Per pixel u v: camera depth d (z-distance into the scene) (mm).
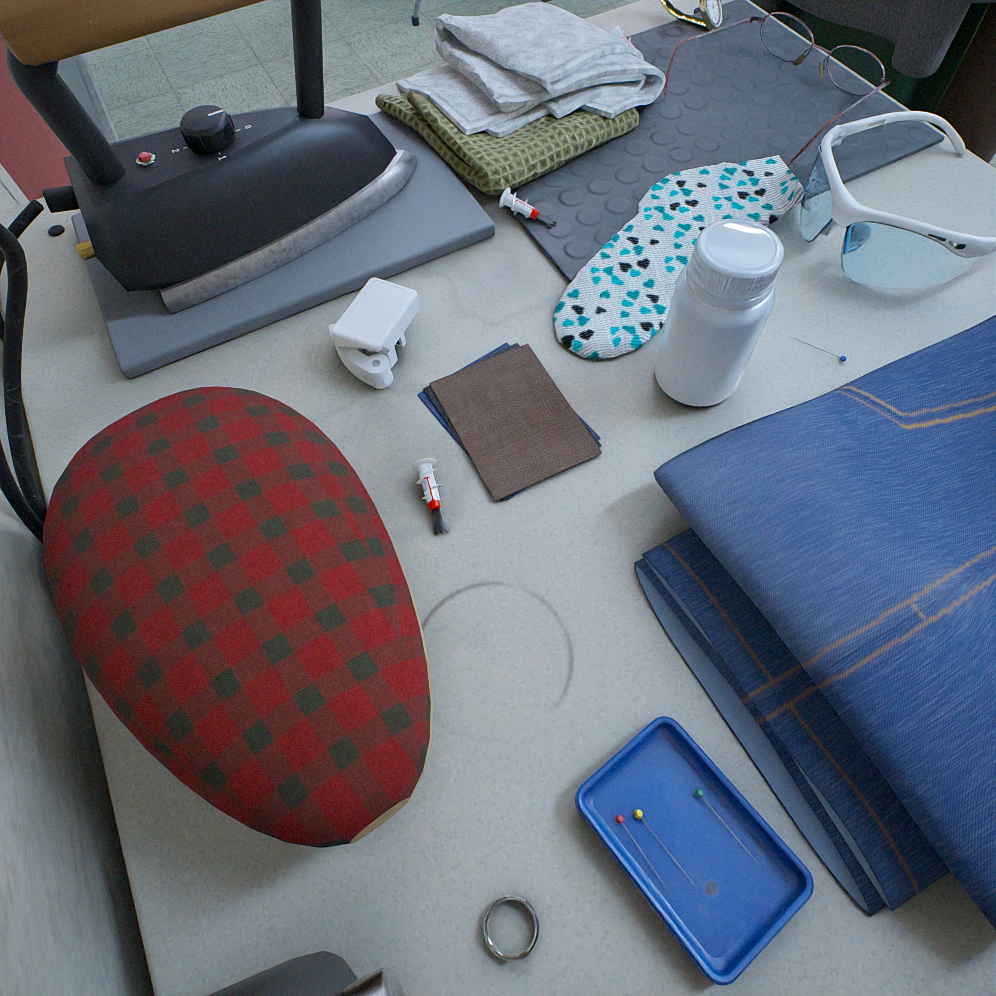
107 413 412
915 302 435
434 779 304
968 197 482
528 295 449
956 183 490
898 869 271
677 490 334
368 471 385
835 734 295
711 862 281
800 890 272
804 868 272
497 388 407
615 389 408
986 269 447
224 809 248
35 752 304
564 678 324
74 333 446
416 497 376
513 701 320
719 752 306
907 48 806
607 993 264
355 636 257
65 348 439
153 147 412
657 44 586
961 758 258
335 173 445
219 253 426
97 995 270
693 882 278
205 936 277
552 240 469
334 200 453
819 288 444
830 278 448
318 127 428
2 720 293
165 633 250
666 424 395
